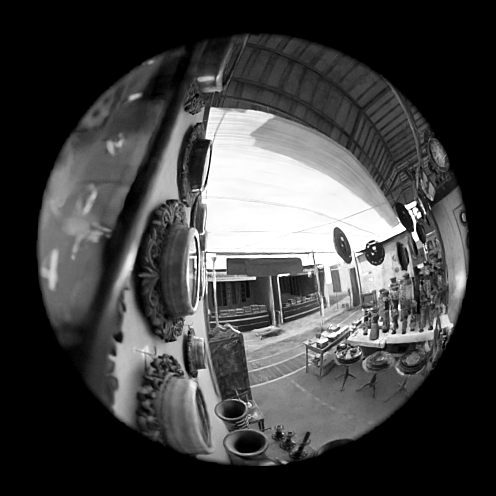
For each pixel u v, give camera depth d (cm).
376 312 112.4
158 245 19.3
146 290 13.8
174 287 21.2
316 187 129.2
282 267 341.1
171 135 6.0
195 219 71.3
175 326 24.8
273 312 510.9
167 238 23.1
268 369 182.1
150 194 6.4
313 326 395.4
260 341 346.4
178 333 26.7
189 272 33.1
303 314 564.9
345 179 113.6
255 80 39.3
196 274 44.3
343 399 45.0
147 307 13.7
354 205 158.5
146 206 6.2
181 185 34.4
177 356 24.2
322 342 136.6
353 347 108.2
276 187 128.9
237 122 60.2
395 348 65.1
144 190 5.7
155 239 18.1
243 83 42.5
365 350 113.1
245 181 118.8
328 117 68.2
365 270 421.2
